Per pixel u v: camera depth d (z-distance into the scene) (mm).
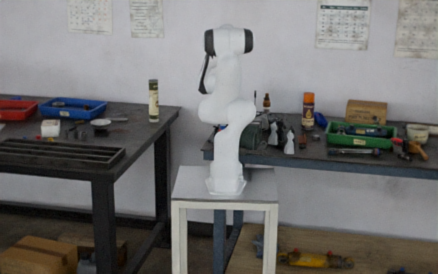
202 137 3889
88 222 4264
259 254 3466
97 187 2833
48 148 2949
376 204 3782
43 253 3411
